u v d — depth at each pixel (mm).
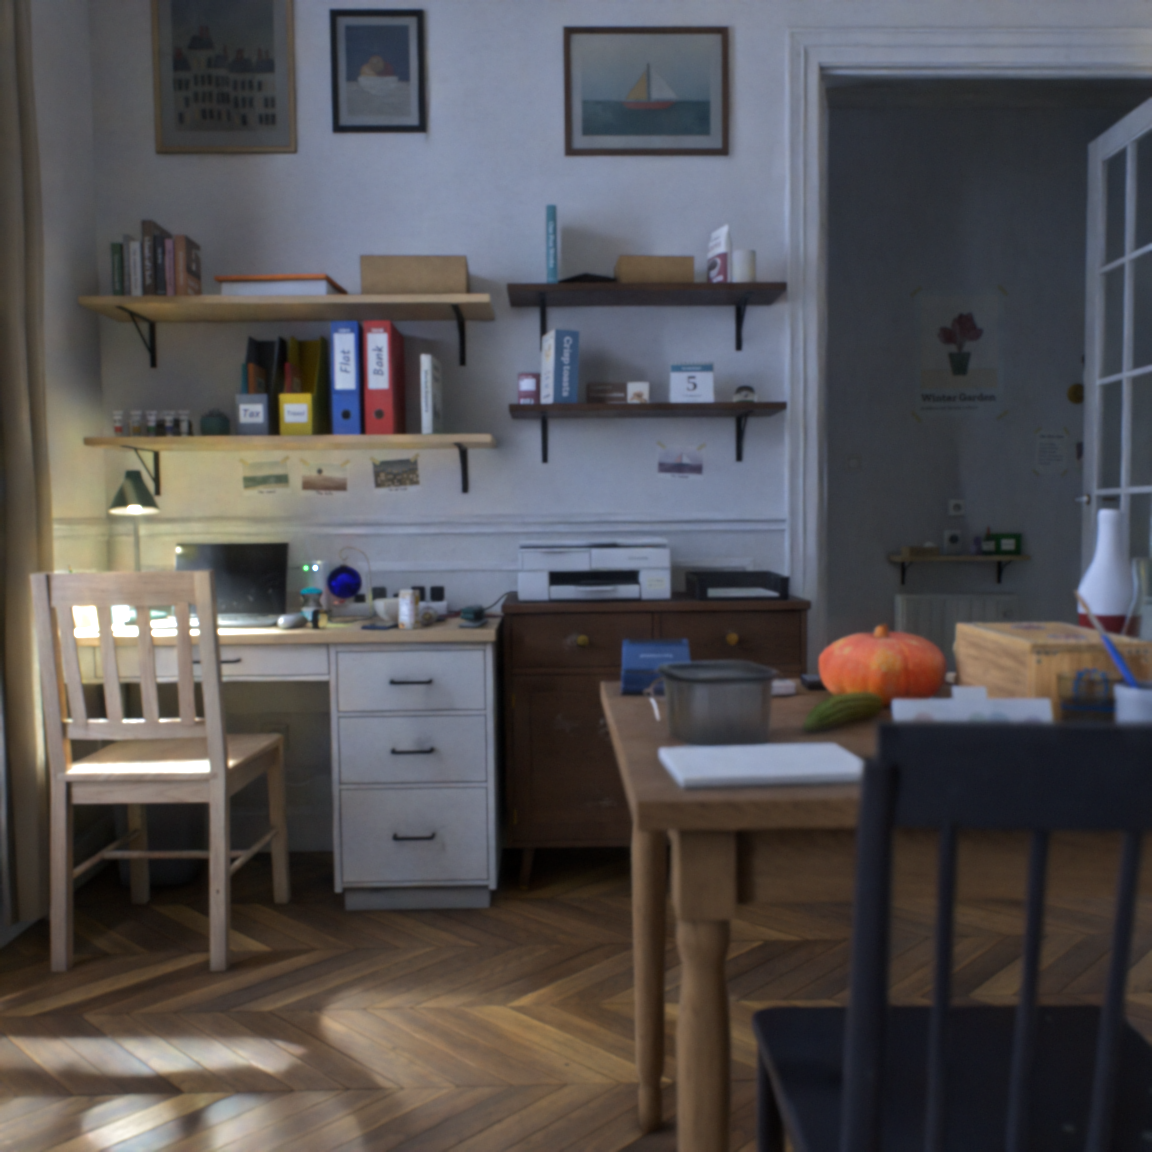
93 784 2551
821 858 1150
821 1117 1053
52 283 3031
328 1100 1959
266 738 2906
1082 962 2526
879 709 1527
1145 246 3685
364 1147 1810
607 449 3405
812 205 3371
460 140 3340
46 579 2470
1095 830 787
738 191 3370
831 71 3388
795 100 3341
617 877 3158
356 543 3402
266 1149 1808
